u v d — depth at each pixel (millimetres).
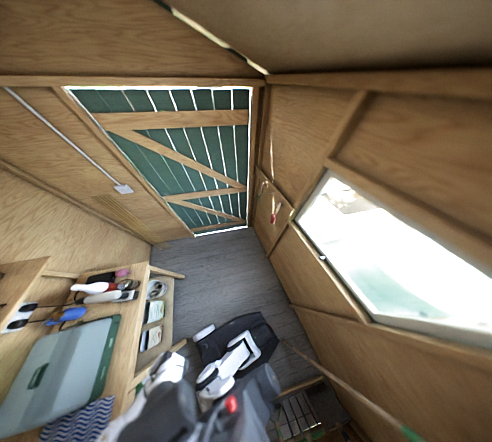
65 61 541
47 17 460
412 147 307
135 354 736
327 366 1079
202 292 1587
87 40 513
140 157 928
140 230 1675
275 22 324
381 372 578
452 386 362
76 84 579
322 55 362
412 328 416
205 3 377
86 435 533
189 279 1687
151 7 486
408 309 676
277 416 1009
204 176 1189
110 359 673
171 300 1347
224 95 745
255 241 2090
